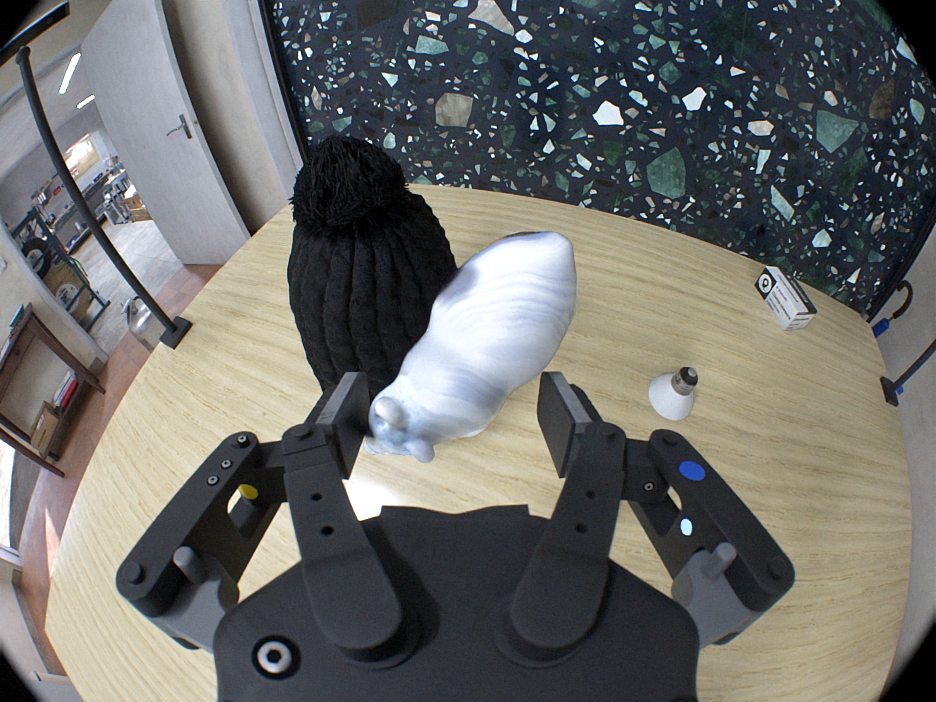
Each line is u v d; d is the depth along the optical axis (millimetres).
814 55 148
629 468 80
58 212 2854
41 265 1160
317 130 636
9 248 568
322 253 207
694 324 419
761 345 387
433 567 51
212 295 535
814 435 289
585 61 376
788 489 260
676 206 512
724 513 53
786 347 379
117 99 823
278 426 371
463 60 439
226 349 451
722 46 247
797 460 277
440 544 56
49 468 882
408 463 339
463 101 507
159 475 328
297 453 76
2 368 563
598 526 51
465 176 641
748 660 154
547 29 351
